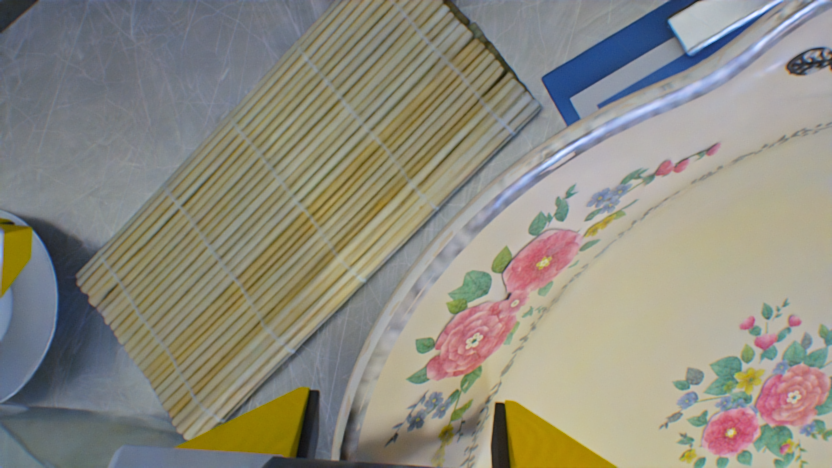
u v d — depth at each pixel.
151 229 0.546
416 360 0.166
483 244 0.157
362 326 0.512
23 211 0.585
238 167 0.538
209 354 0.524
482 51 0.506
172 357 0.531
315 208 0.522
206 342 0.526
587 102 0.488
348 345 0.513
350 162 0.520
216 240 0.534
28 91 0.596
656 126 0.152
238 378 0.517
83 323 0.562
